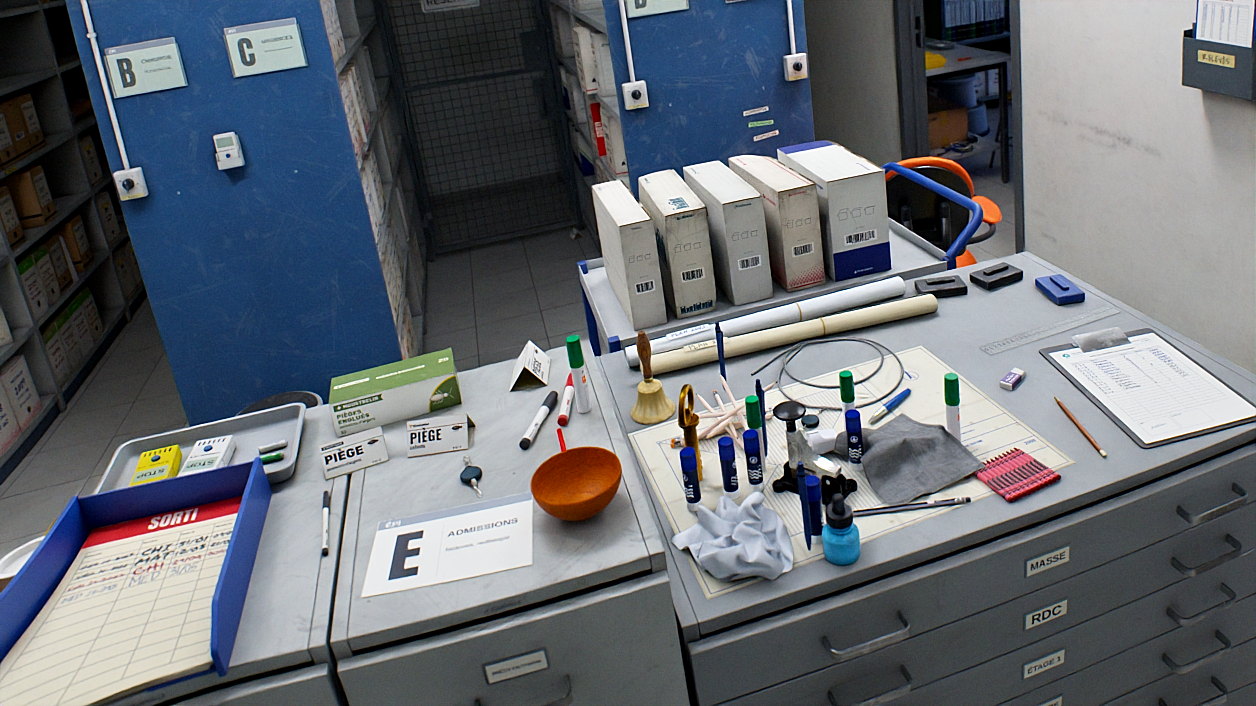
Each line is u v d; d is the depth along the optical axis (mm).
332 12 3059
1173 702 1404
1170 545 1303
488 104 5979
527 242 5134
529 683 1037
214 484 1242
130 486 1272
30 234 3786
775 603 1139
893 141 4905
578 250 4910
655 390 1560
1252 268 2694
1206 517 1260
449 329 4134
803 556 1203
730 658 1112
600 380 1482
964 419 1460
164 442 1408
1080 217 3477
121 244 4833
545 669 1039
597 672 1060
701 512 1283
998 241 4356
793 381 1633
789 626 1126
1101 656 1320
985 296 1870
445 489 1244
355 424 1413
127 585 1081
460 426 1345
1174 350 1569
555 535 1123
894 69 4737
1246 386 1438
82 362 3990
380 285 2985
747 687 1131
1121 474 1278
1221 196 2770
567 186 5140
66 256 4054
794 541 1233
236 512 1217
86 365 4056
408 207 4629
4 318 3424
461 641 998
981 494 1279
